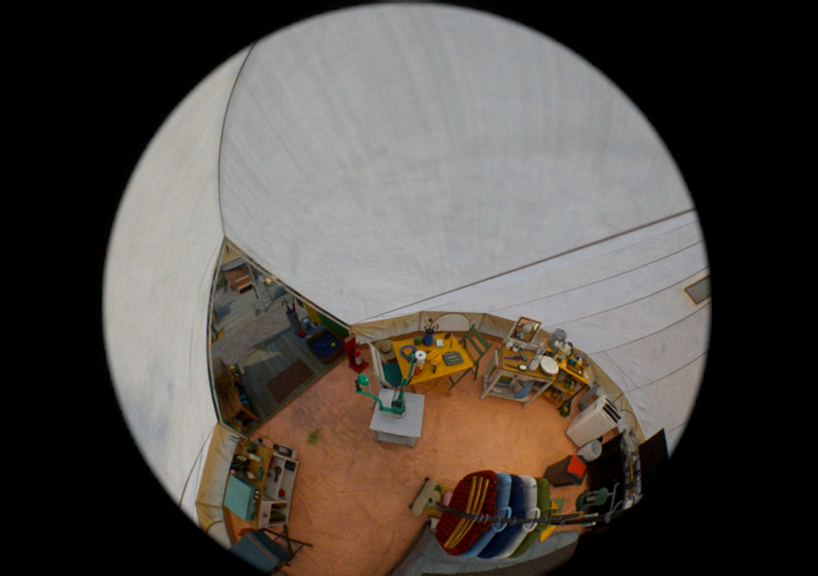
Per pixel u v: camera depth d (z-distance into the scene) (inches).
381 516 30.84
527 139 4.41
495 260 14.43
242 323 113.75
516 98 2.62
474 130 5.23
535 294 41.90
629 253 9.44
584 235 7.45
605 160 2.35
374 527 25.81
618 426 32.26
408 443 57.48
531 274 18.40
